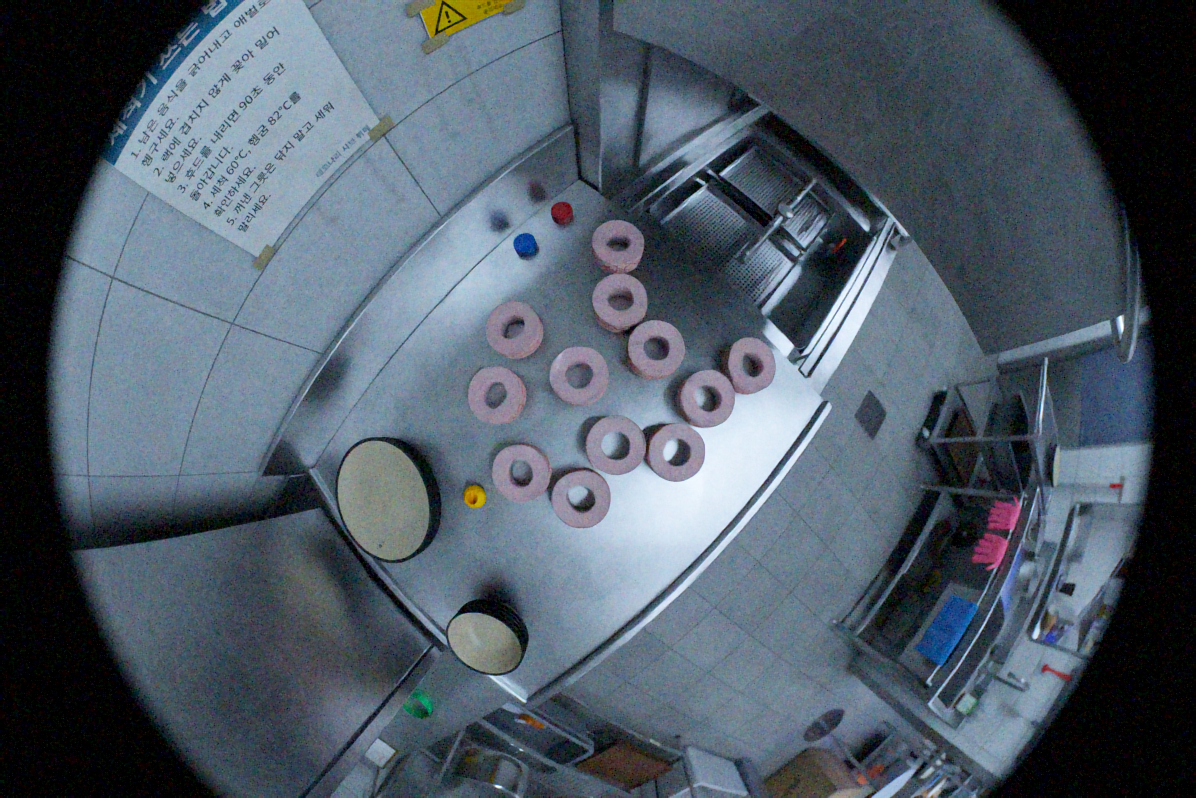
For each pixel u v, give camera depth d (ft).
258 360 0.997
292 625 0.881
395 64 0.618
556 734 3.375
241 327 0.820
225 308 0.696
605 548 1.761
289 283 0.945
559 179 1.878
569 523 1.648
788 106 0.708
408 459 1.622
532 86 1.148
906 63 0.283
